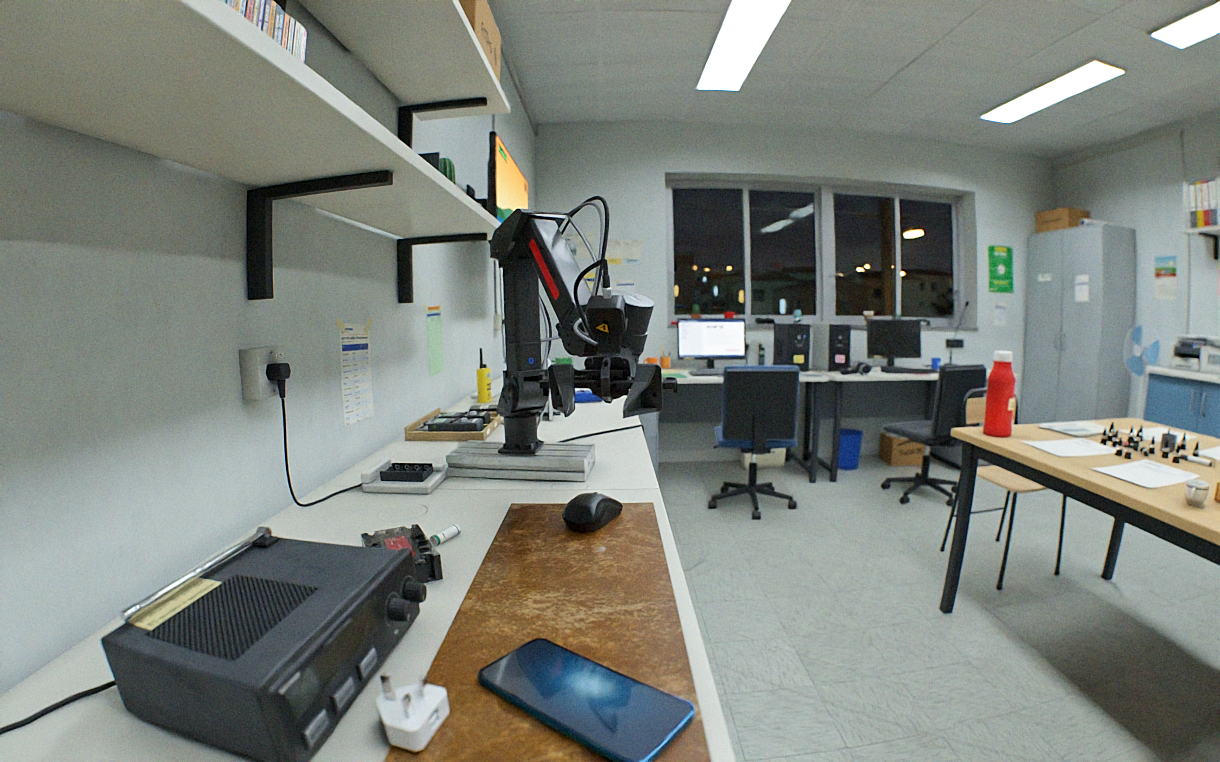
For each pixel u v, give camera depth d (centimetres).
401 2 78.8
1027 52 219.4
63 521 38.5
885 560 237.4
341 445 102.8
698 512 319.2
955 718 127.0
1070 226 346.9
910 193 418.4
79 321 41.6
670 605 51.0
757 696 152.5
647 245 410.7
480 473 95.9
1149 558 189.6
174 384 56.6
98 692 30.7
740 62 283.6
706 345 394.7
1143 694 110.6
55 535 37.3
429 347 159.8
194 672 26.9
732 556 256.8
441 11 83.6
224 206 65.0
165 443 54.7
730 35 251.2
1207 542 75.5
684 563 252.1
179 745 27.8
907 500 306.9
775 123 392.2
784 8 218.9
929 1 195.2
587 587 55.2
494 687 37.6
